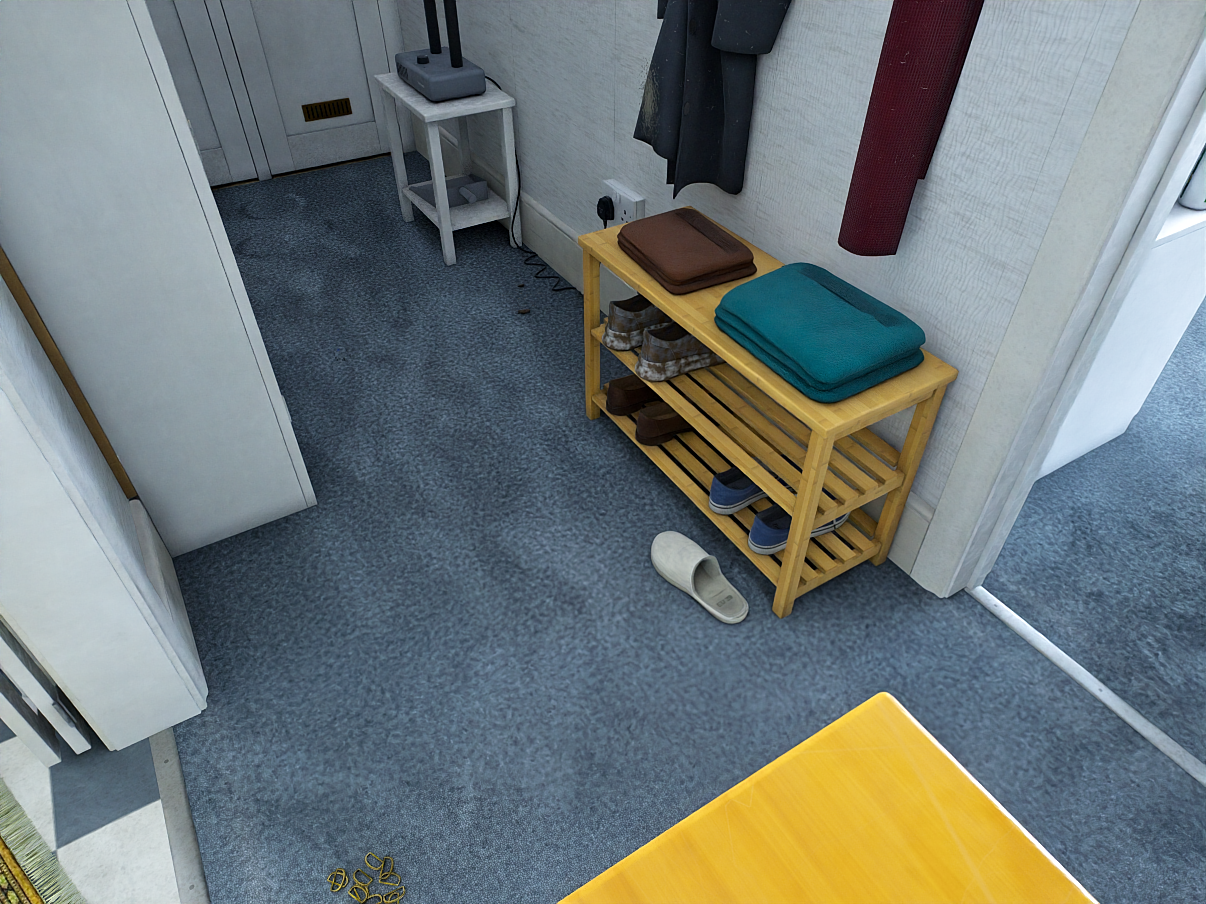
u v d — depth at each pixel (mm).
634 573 1545
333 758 1262
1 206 1115
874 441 1451
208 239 1274
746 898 163
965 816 175
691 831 172
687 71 1392
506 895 1114
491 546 1596
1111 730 1307
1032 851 170
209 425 1454
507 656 1402
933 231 1248
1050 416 1246
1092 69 981
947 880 166
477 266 2463
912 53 1078
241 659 1398
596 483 1735
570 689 1354
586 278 1660
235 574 1541
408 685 1359
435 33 2305
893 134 1141
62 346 1253
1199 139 976
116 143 1141
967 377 1288
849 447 1439
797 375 1222
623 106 1856
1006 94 1079
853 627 1453
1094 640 1437
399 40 2908
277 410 1508
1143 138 950
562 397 1966
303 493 1648
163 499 1490
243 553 1581
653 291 1448
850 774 182
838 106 1323
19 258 1159
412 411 1921
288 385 1997
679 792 1222
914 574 1531
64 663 1130
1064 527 1644
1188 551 1598
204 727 1303
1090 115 999
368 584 1523
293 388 1988
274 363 2068
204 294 1319
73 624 1102
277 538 1611
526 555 1578
